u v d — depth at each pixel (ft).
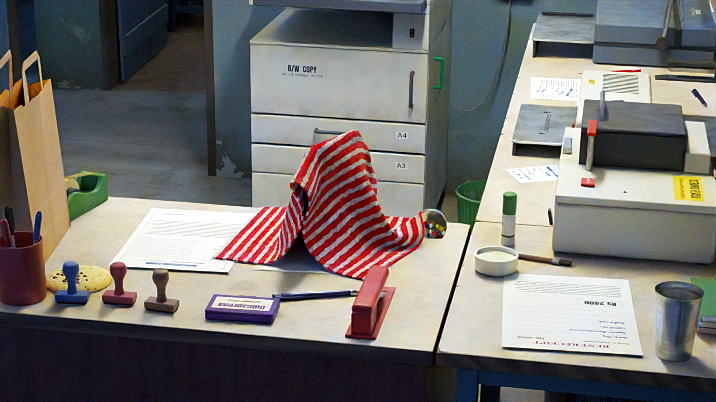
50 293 7.335
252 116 15.118
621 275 7.665
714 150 9.518
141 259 7.777
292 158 15.198
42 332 7.145
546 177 9.246
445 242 8.103
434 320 7.070
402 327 6.985
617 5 12.818
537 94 11.228
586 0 16.403
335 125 14.975
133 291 7.372
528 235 8.228
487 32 16.754
